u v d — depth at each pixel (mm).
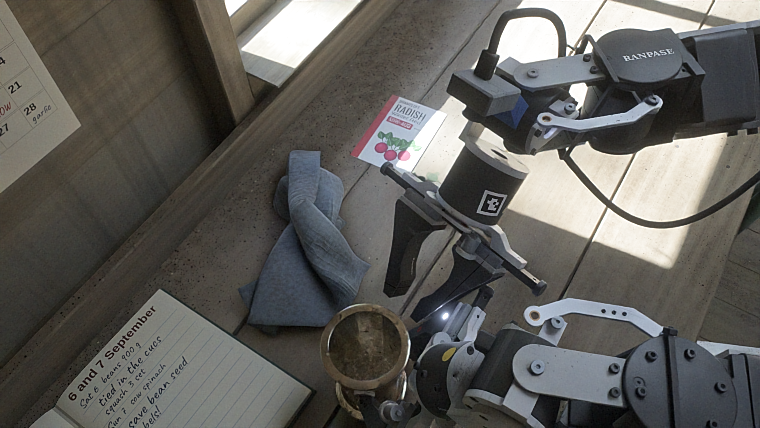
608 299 659
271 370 617
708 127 468
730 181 737
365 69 860
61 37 525
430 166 764
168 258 704
